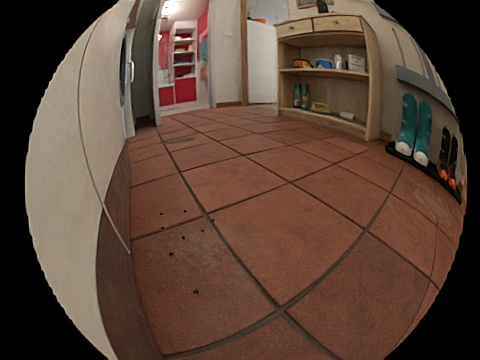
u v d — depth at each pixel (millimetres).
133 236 244
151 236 250
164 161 530
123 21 165
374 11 278
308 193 361
